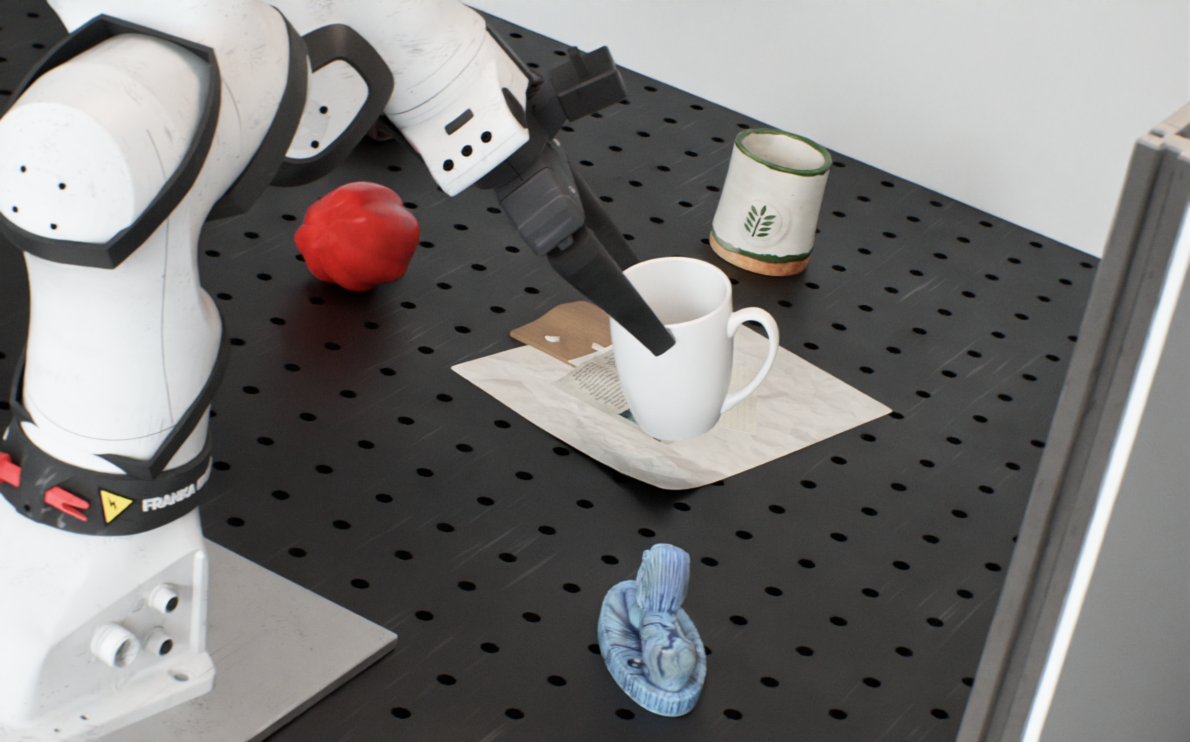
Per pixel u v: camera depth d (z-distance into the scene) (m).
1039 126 2.640
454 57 1.869
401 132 1.916
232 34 1.641
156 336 1.646
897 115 2.707
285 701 1.771
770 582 2.032
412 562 1.963
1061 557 1.277
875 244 2.578
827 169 2.454
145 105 1.558
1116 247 1.218
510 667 1.875
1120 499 1.267
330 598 1.904
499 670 1.869
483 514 2.037
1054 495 1.270
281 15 1.713
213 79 1.592
